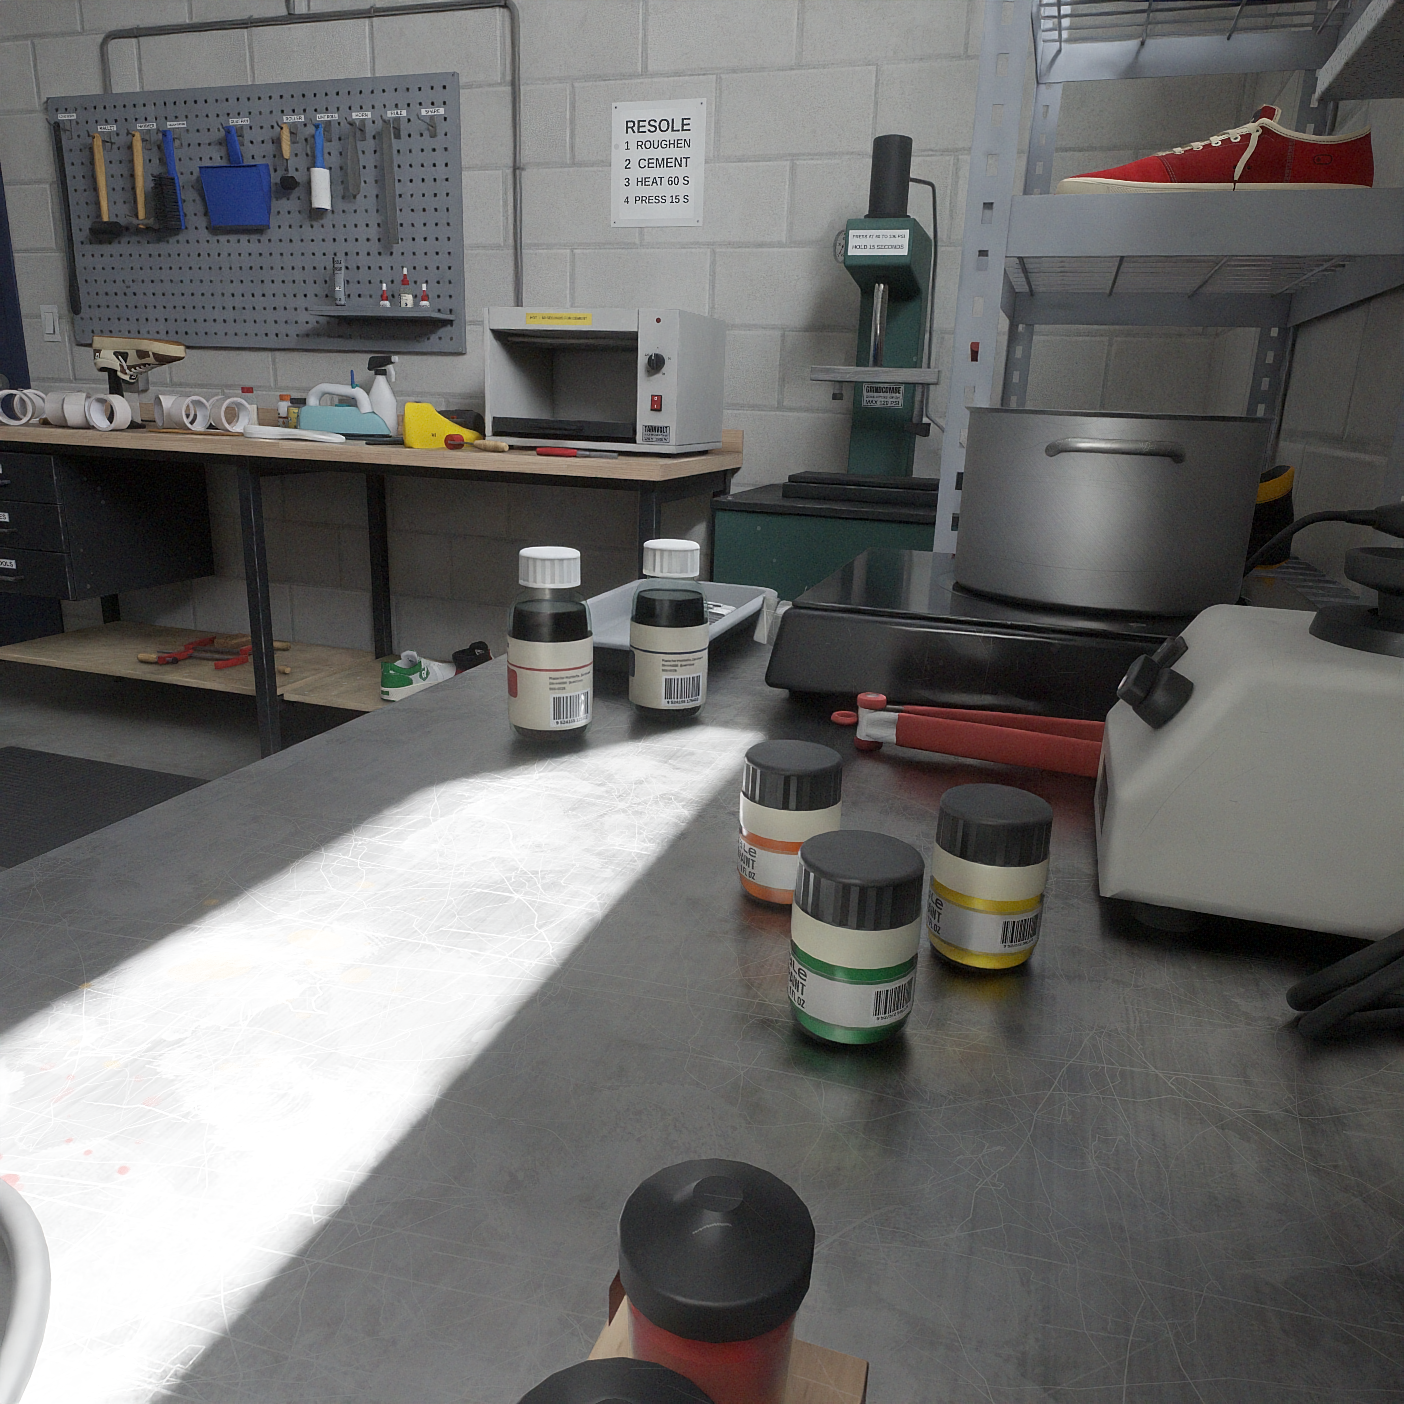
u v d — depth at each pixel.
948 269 2.621
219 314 3.287
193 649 3.328
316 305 3.173
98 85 3.240
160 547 3.264
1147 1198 0.259
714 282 2.808
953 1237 0.244
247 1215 0.243
